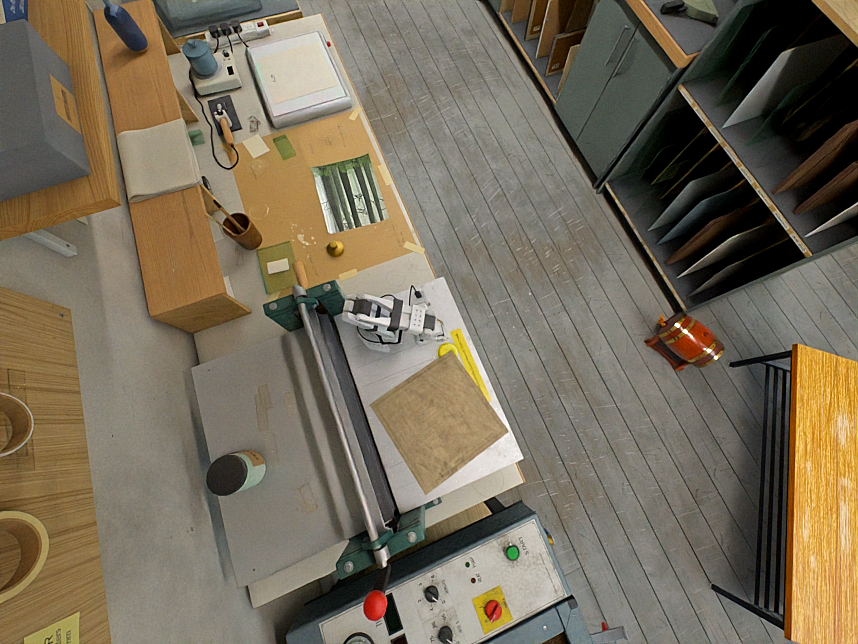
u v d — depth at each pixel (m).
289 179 1.236
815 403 1.564
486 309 2.076
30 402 0.537
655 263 2.077
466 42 2.702
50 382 0.578
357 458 0.737
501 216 2.264
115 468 0.657
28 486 0.494
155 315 0.901
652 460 1.864
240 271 1.130
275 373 0.870
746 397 1.980
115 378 0.734
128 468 0.685
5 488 0.467
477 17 2.784
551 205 2.302
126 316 0.833
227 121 1.258
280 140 1.283
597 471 1.838
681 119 1.868
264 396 0.853
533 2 2.341
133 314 0.859
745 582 1.715
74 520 0.536
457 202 2.282
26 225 0.546
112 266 0.849
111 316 0.787
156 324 0.931
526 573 0.909
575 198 2.324
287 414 0.843
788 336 2.096
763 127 1.515
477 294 2.102
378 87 2.540
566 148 2.441
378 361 0.888
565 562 1.712
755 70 1.613
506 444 0.842
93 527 0.560
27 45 0.546
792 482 1.473
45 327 0.605
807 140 1.503
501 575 0.906
